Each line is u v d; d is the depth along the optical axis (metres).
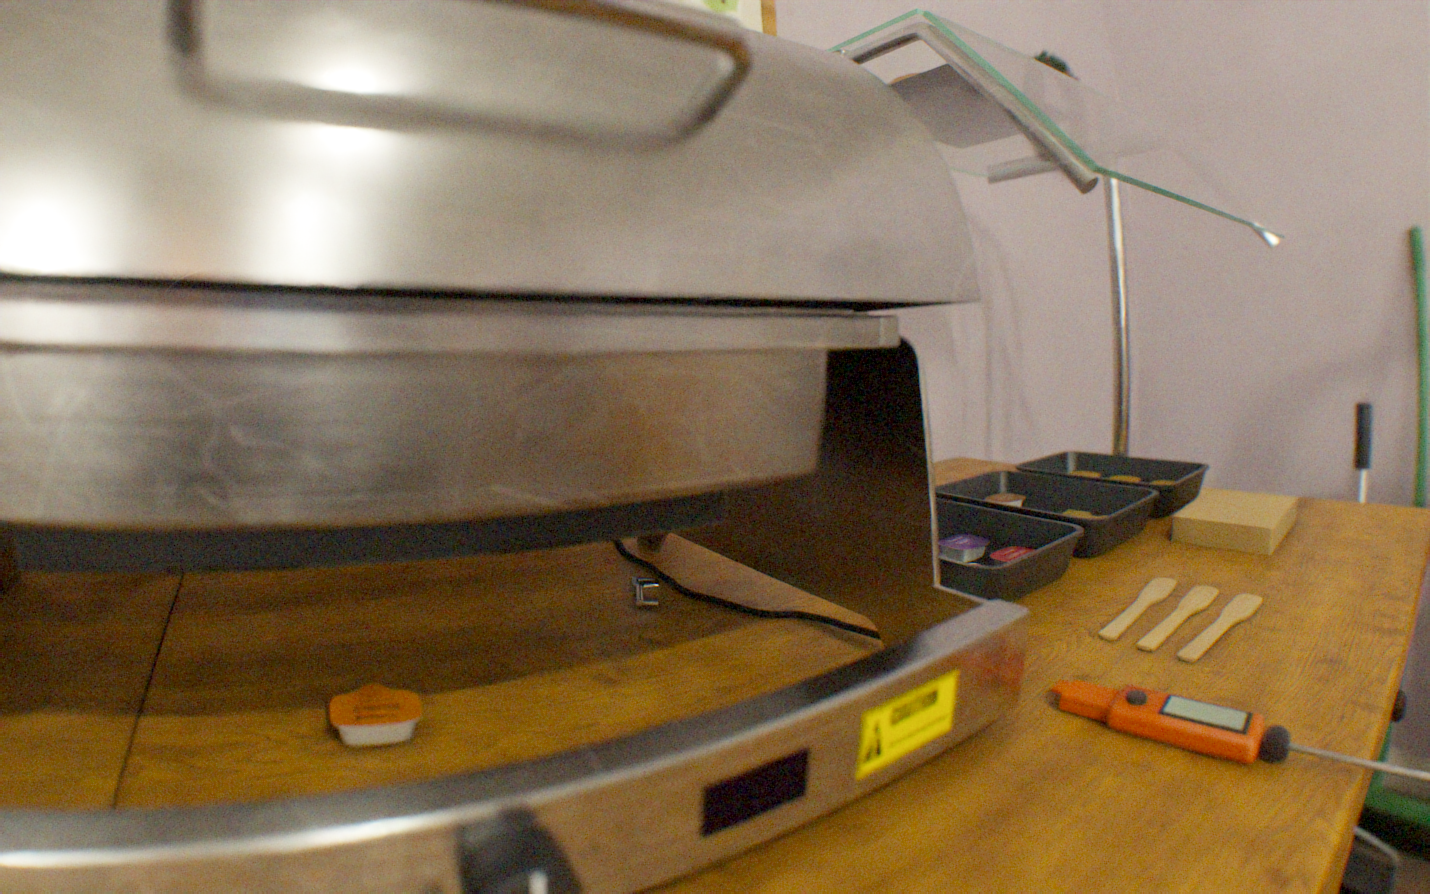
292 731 0.330
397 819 0.180
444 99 0.256
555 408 0.326
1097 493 0.680
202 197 0.206
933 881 0.208
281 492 0.271
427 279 0.234
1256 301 1.277
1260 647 0.325
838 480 0.474
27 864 0.129
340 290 0.650
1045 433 1.316
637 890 0.209
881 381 0.445
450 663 0.435
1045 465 0.856
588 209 0.266
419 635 0.478
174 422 0.255
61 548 0.263
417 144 0.244
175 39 0.212
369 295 0.662
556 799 0.200
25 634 0.382
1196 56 1.413
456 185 0.245
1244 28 1.287
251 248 0.211
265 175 0.217
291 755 0.306
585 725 0.359
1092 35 1.605
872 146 0.361
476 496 0.308
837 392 0.483
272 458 0.271
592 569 0.644
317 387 0.281
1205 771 0.229
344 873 0.168
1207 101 1.394
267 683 0.381
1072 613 0.447
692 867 0.219
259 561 0.303
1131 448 1.520
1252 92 1.282
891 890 0.207
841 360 0.481
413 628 0.491
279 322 0.255
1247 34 1.282
